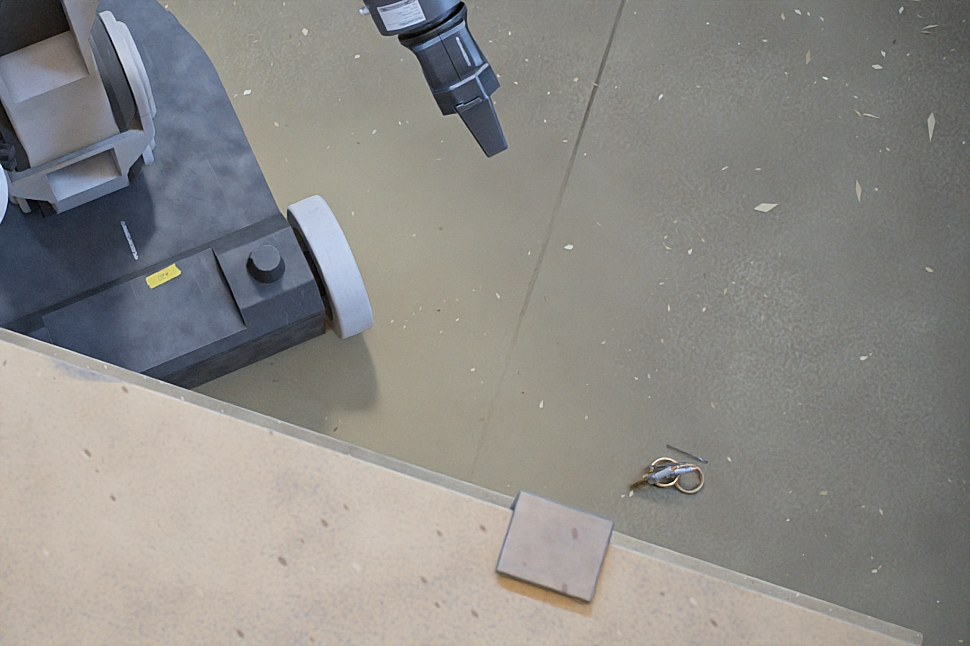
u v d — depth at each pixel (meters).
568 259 2.421
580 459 2.345
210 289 2.205
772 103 2.488
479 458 2.344
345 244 2.215
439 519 0.501
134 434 0.507
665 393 2.371
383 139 2.467
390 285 2.409
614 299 2.406
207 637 0.492
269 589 0.496
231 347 2.198
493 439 2.351
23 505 0.501
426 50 1.410
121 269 2.234
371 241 2.426
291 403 2.362
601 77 2.497
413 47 1.417
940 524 2.326
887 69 2.504
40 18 1.674
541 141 2.469
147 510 0.501
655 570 0.498
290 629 0.493
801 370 2.381
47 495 0.502
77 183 2.064
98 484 0.503
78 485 0.503
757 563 2.309
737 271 2.419
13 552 0.498
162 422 0.508
